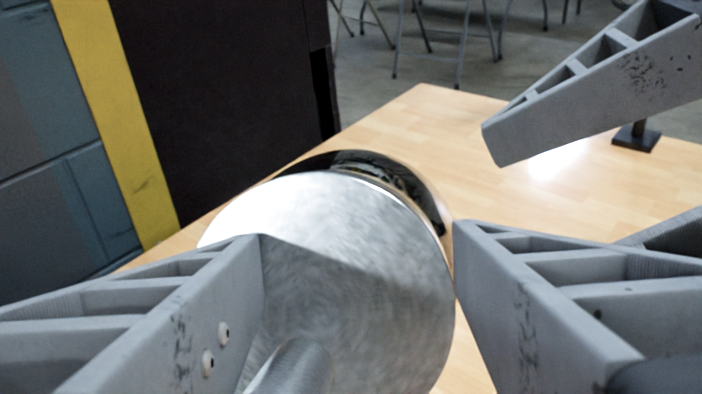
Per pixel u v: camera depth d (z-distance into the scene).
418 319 0.101
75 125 0.757
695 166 0.778
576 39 3.362
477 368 0.518
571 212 0.711
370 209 0.101
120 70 0.778
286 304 0.103
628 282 0.054
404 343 0.101
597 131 0.157
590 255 0.067
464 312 0.093
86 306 0.068
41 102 0.713
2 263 0.738
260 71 1.515
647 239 0.088
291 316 0.103
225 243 0.093
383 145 0.909
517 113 0.156
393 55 3.382
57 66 0.714
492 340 0.072
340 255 0.102
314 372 0.090
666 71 0.147
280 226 0.103
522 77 2.921
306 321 0.103
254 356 0.104
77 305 0.067
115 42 0.760
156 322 0.052
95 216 0.823
